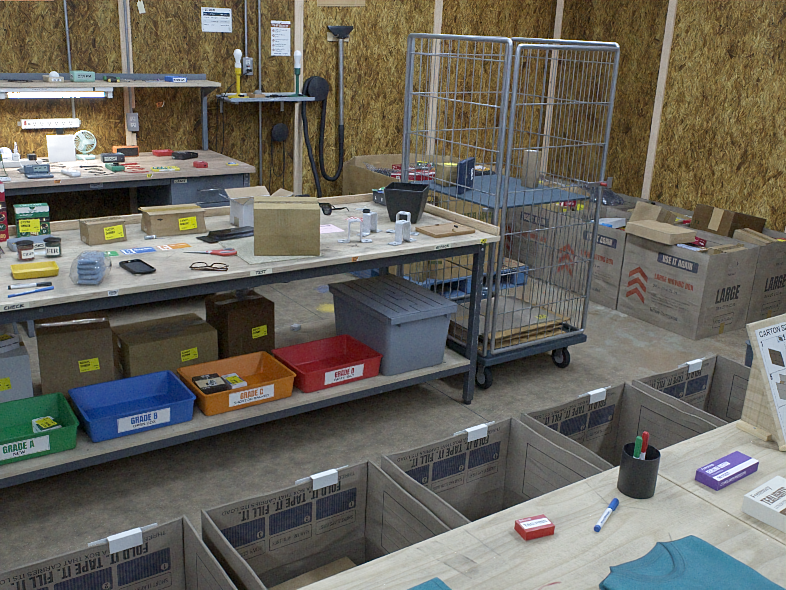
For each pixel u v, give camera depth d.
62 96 4.695
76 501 3.050
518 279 5.844
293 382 3.539
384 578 1.526
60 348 3.224
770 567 1.608
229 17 5.388
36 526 2.891
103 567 1.969
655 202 6.290
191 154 5.130
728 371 3.245
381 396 4.027
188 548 2.054
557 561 1.598
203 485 3.191
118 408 3.256
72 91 4.694
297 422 3.727
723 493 1.864
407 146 4.318
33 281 2.795
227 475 3.269
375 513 2.371
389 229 3.704
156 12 5.120
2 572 1.829
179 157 5.056
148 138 5.318
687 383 3.213
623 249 5.314
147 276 2.903
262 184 5.878
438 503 2.187
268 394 3.359
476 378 4.175
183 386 3.253
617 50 3.876
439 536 1.660
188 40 5.282
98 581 1.973
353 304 3.758
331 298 5.432
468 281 5.574
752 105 5.563
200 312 5.065
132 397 3.326
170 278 2.893
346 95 6.058
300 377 3.468
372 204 4.237
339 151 6.096
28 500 3.043
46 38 4.809
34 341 4.507
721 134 5.788
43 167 4.394
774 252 5.187
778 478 1.861
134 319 4.899
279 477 3.271
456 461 2.577
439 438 3.640
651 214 5.481
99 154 5.171
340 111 5.995
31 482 3.159
